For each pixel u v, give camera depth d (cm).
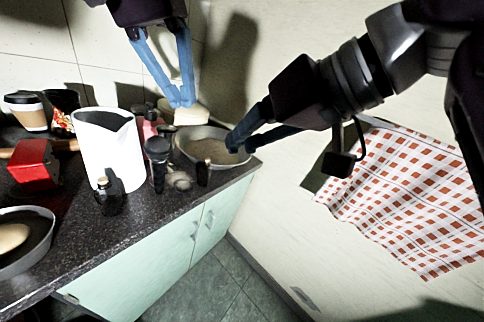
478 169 8.0
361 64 9.6
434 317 44.0
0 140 34.9
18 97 35.7
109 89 54.6
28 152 26.9
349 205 43.6
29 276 19.2
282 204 70.1
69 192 30.4
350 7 37.3
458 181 29.1
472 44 5.9
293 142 58.0
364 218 44.0
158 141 28.0
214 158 54.5
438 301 42.4
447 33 6.8
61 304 62.2
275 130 23.5
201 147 58.1
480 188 7.9
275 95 13.5
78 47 43.2
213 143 63.4
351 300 61.1
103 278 29.4
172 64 66.4
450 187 29.8
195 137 64.7
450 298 40.4
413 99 35.2
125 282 37.1
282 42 50.1
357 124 12.3
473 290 36.9
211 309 77.1
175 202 36.6
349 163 12.3
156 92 68.1
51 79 42.7
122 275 34.2
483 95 5.7
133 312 54.2
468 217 30.0
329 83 11.3
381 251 48.9
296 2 44.3
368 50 9.4
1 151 29.7
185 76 23.6
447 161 30.0
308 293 75.7
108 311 38.9
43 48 38.5
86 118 27.3
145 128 39.7
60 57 41.7
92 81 49.9
